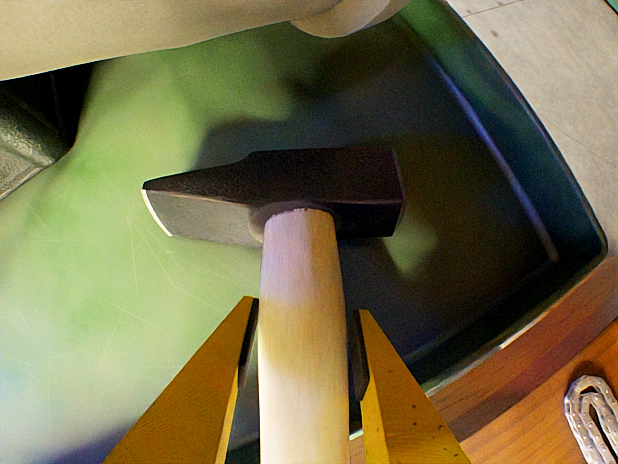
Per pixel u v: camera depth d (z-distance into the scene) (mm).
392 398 88
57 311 163
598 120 1027
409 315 160
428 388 118
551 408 168
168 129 180
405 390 91
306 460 94
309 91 183
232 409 91
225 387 84
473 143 176
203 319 161
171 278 165
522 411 168
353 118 179
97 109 185
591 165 993
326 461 94
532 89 1049
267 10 110
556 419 166
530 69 1065
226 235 155
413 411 84
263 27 192
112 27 88
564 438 163
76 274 166
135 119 182
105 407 153
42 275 166
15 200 175
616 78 1063
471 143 176
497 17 1112
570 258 149
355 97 182
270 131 179
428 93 182
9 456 147
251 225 144
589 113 1032
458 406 232
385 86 183
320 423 100
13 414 151
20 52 86
